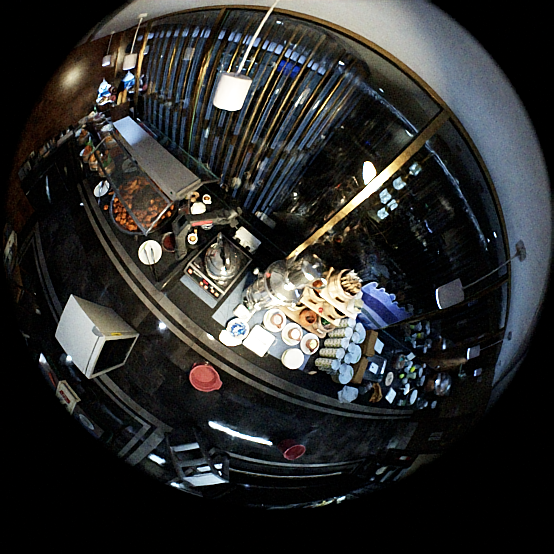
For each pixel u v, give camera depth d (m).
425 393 1.219
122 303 1.296
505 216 0.285
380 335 1.417
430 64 0.168
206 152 1.399
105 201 0.919
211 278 1.048
